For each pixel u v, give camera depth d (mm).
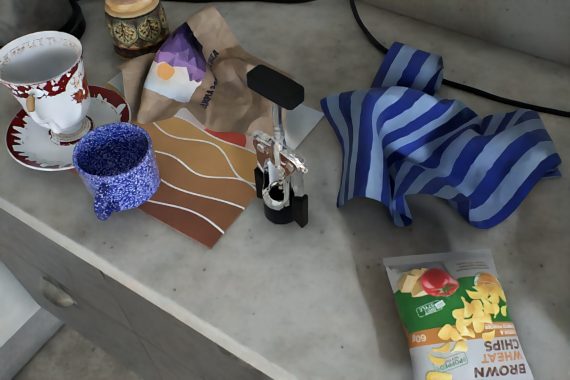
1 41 778
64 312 1235
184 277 564
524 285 550
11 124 685
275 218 597
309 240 590
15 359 1407
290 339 517
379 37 829
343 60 794
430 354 468
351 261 572
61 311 1249
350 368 498
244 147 680
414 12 850
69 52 642
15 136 677
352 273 563
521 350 483
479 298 485
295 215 590
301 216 582
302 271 565
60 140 673
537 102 727
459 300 481
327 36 834
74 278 917
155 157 612
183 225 603
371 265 568
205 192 633
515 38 788
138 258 580
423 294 488
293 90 460
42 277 1072
